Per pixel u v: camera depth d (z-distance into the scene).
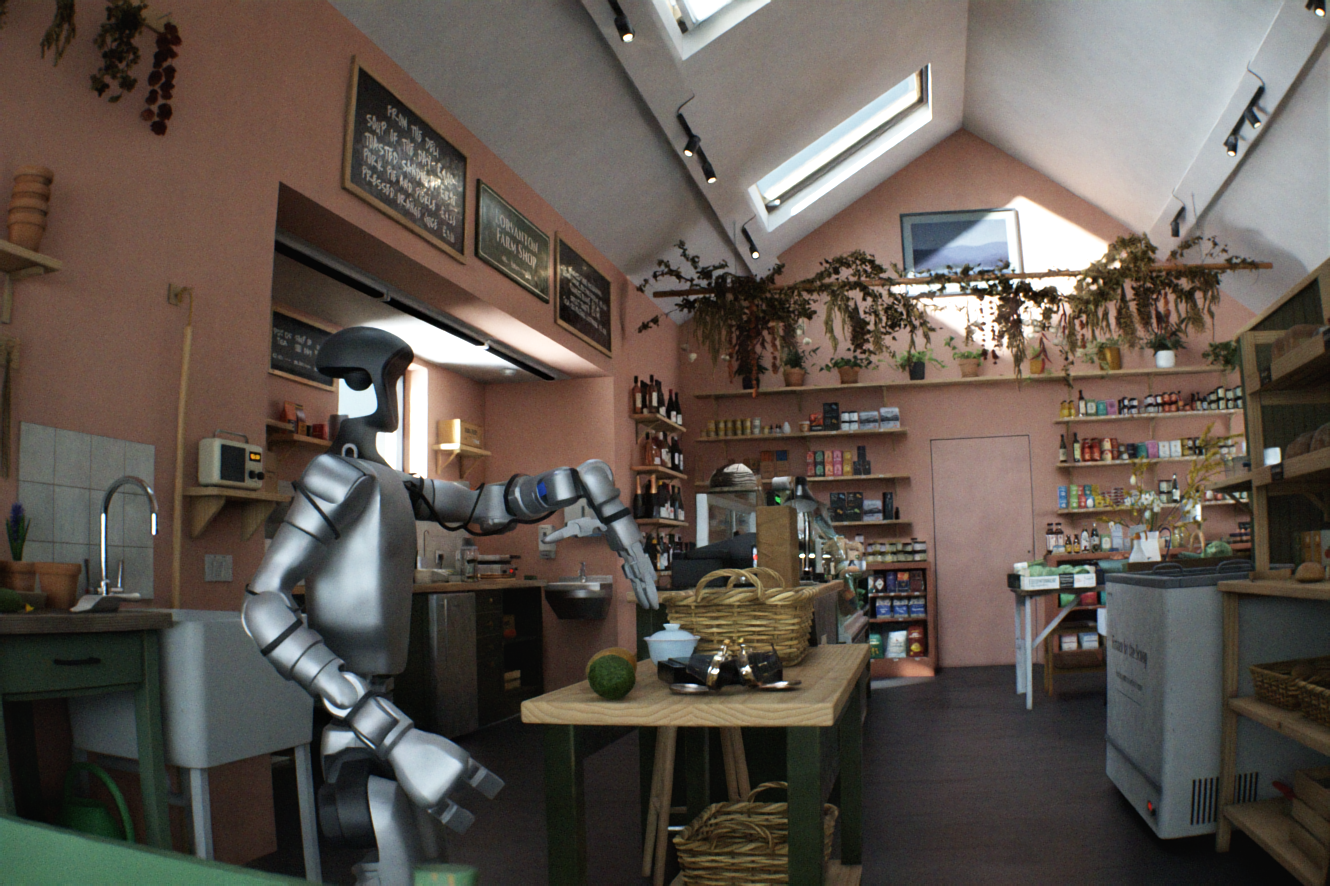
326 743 1.374
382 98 4.435
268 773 3.386
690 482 9.971
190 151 3.139
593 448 7.851
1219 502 8.700
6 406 2.277
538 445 7.945
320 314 5.704
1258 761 2.942
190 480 3.120
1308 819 2.208
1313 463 2.446
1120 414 9.027
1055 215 9.523
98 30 2.639
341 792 1.287
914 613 8.860
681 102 6.251
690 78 6.254
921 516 9.482
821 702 1.360
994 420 9.439
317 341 5.723
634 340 8.526
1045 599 9.071
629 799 4.384
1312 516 3.324
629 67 5.588
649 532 8.314
